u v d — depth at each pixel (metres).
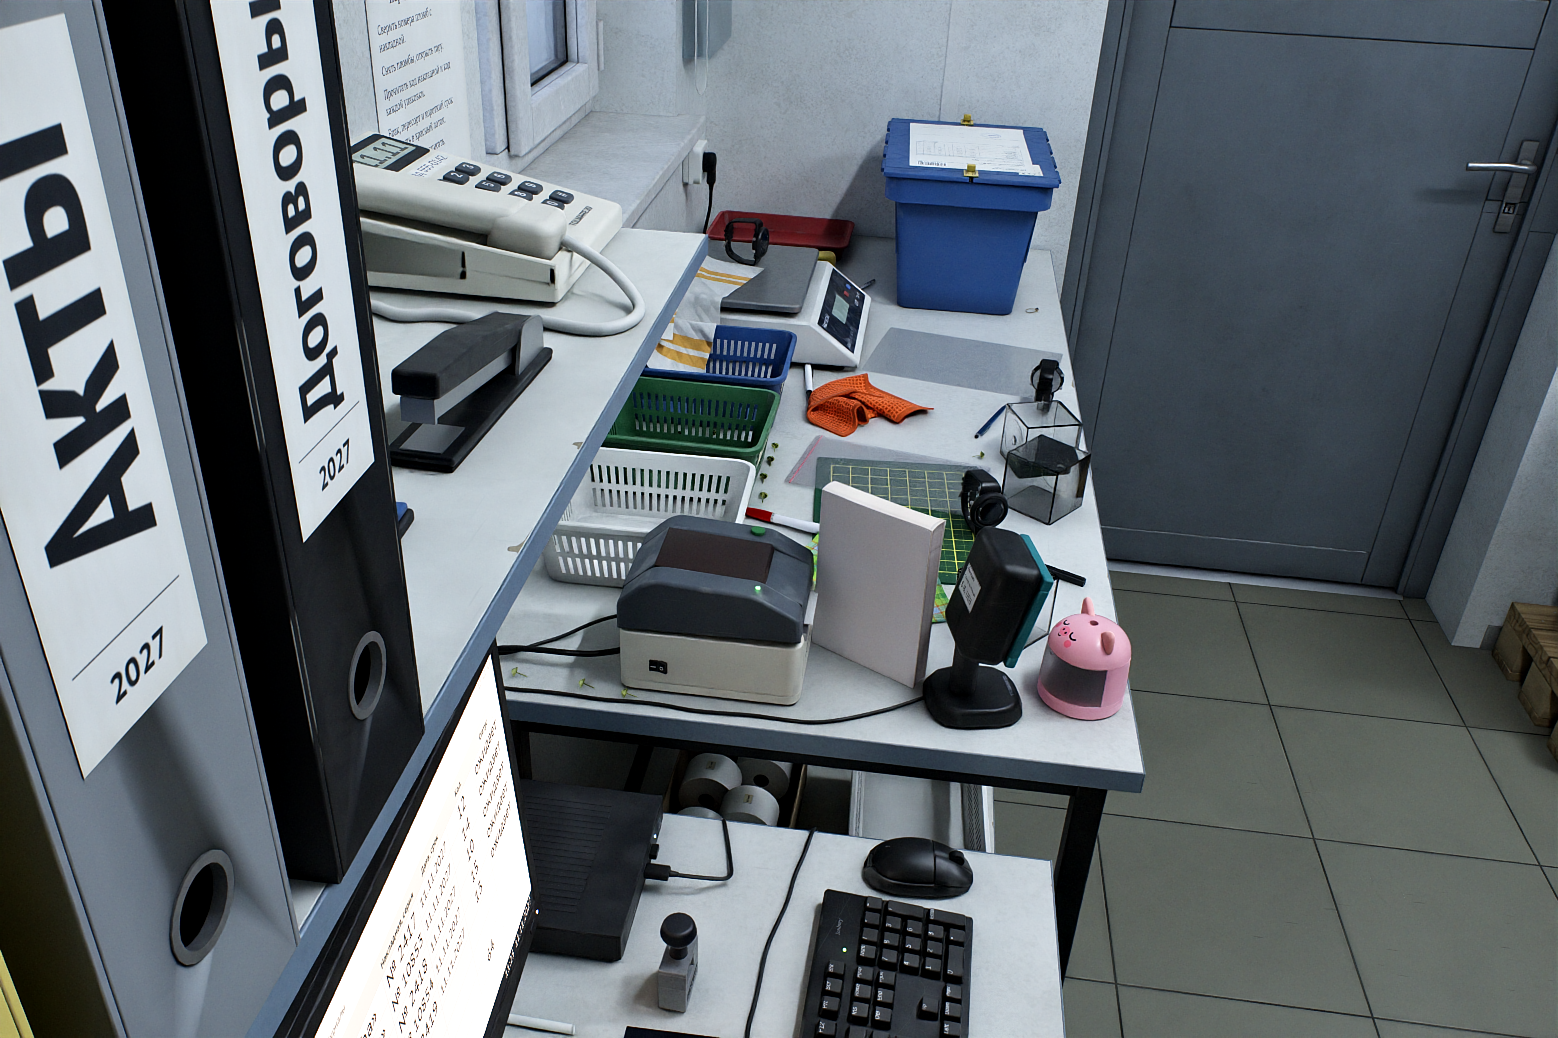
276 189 0.315
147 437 0.275
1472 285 2.715
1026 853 2.296
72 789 0.262
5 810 0.255
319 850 0.390
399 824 0.735
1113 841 2.331
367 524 0.391
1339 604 3.050
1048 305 2.305
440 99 1.171
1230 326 2.830
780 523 1.583
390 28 1.050
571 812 1.227
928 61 2.438
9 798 0.253
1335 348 2.823
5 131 0.224
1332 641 2.914
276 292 0.320
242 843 0.336
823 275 2.153
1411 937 2.160
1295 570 3.109
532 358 0.735
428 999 0.787
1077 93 2.432
